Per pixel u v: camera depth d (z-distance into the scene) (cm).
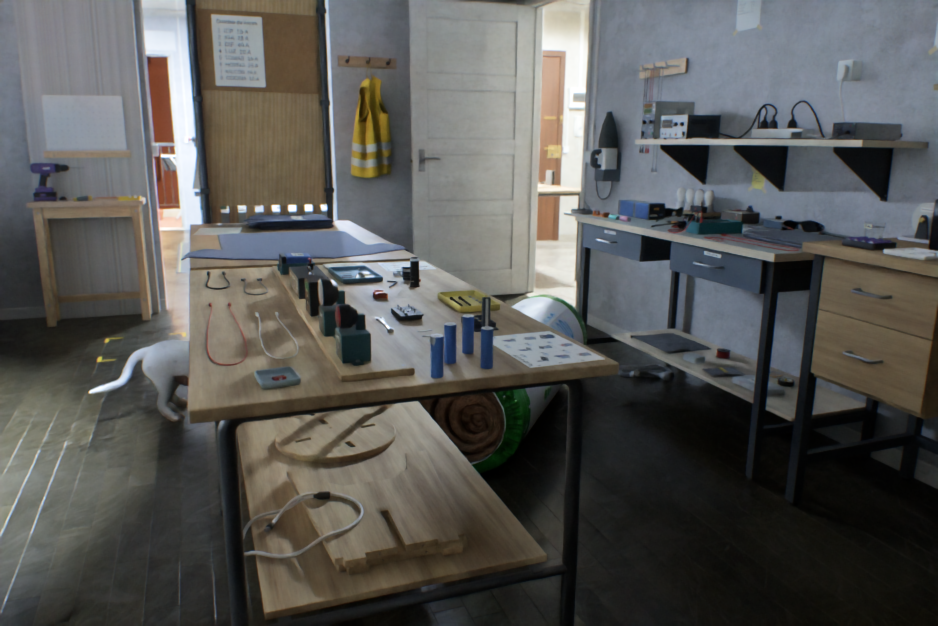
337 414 207.5
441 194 520.0
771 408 264.1
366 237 291.0
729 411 317.7
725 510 232.5
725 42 330.7
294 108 339.6
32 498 235.9
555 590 190.3
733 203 333.4
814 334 221.9
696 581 194.9
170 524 221.4
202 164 328.6
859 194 269.8
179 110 896.6
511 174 533.1
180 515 226.7
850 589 191.4
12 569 196.6
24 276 464.1
